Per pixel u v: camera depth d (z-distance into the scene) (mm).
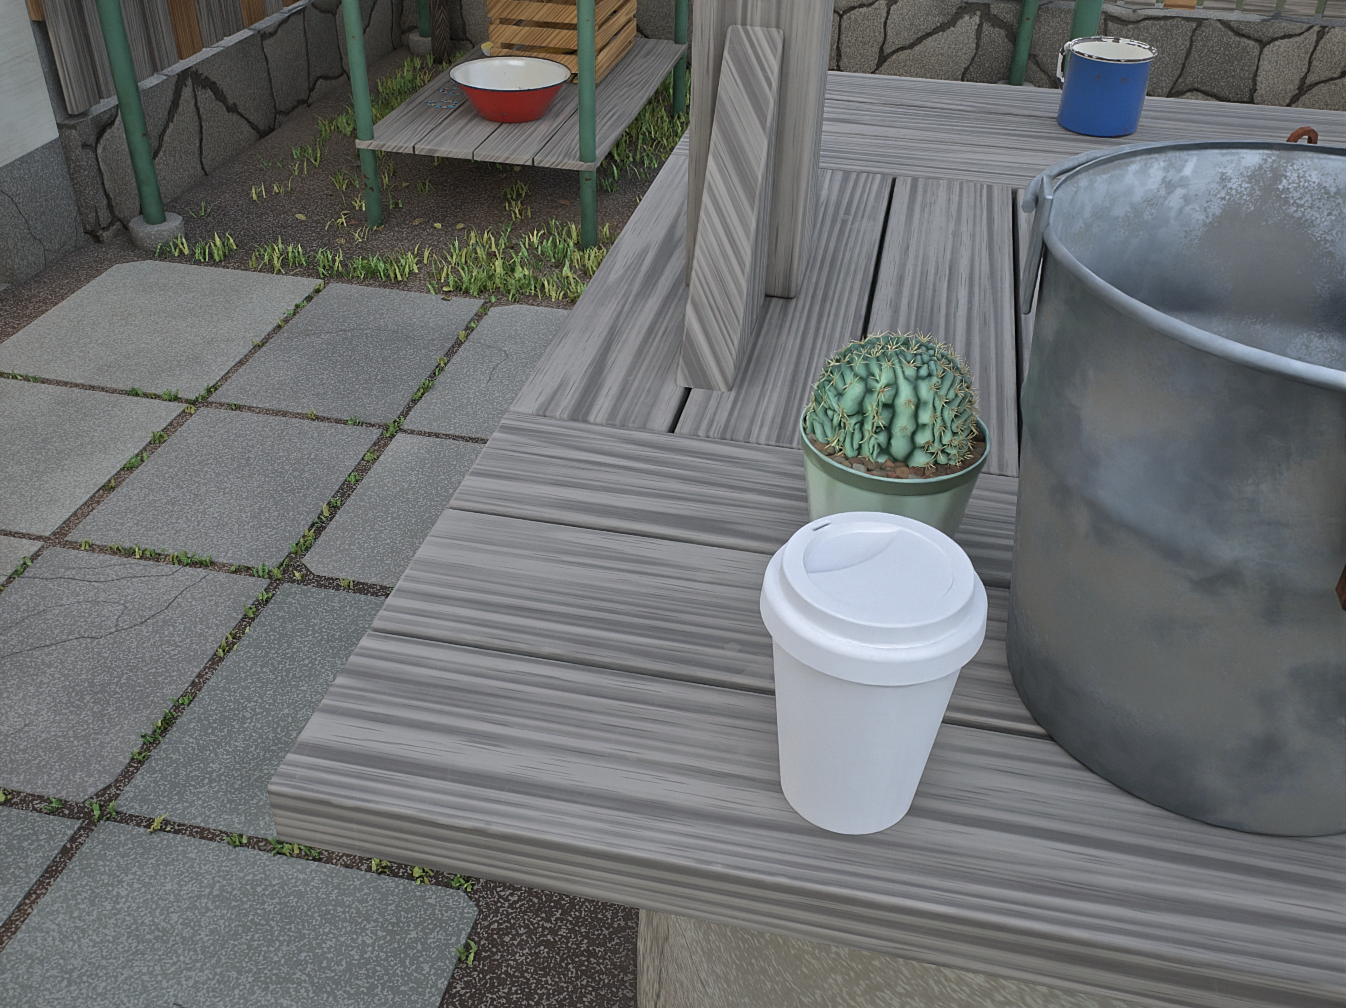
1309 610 467
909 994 779
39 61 2773
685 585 685
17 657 1801
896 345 646
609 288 993
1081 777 576
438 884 1497
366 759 574
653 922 1311
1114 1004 665
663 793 561
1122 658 529
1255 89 4012
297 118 3799
